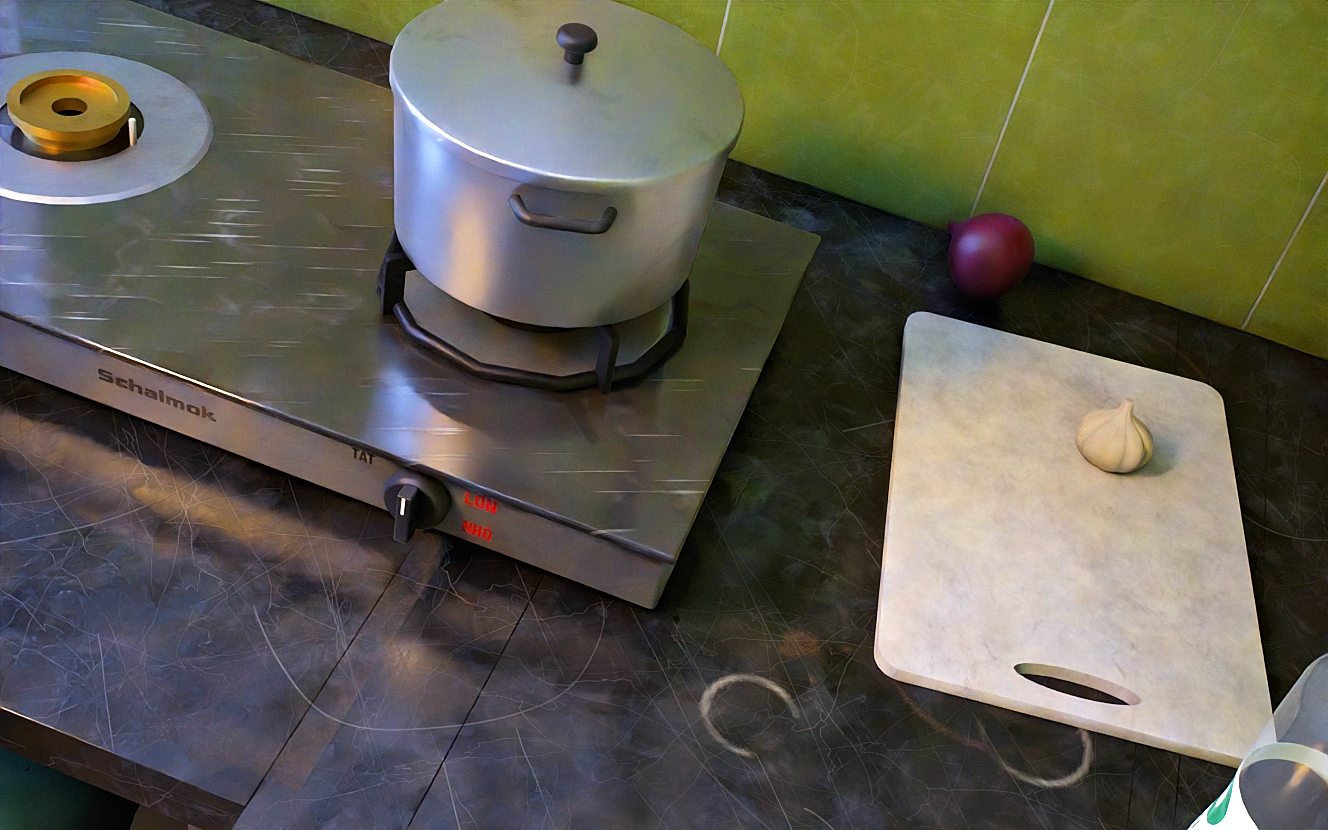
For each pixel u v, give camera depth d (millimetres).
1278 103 1204
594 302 952
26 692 852
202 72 1186
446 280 958
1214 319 1333
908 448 1121
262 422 958
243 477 998
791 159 1367
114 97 1114
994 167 1311
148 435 1010
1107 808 928
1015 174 1309
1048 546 1072
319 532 975
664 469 955
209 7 1415
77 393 997
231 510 975
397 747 869
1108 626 1025
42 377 998
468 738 882
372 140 1160
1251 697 1001
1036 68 1247
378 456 944
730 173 1369
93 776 855
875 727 941
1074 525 1092
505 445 945
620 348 1029
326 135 1154
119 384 977
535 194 887
